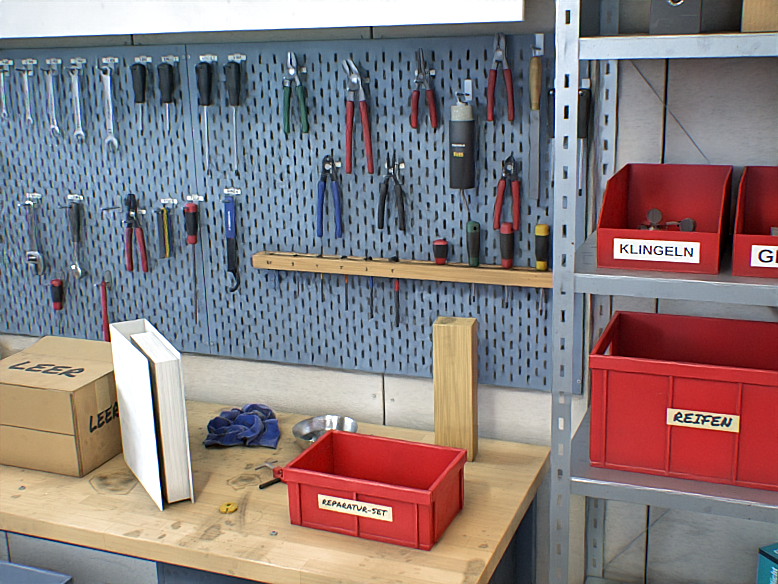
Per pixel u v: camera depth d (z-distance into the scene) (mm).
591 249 1845
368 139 2137
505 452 2165
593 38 1564
